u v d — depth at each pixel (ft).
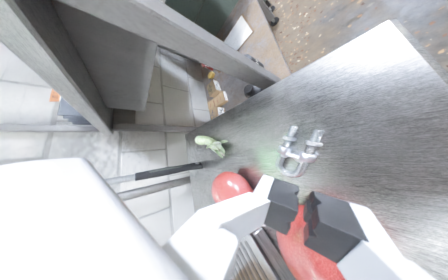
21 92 1.464
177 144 2.400
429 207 0.260
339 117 0.374
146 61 0.783
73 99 0.774
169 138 2.346
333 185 0.385
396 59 0.293
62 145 1.510
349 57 0.357
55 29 0.483
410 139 0.278
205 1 2.266
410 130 0.278
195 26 0.534
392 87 0.297
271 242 0.546
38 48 0.435
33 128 1.326
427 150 0.262
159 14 0.422
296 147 0.474
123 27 0.443
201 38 0.529
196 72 3.488
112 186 1.650
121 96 1.151
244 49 2.066
